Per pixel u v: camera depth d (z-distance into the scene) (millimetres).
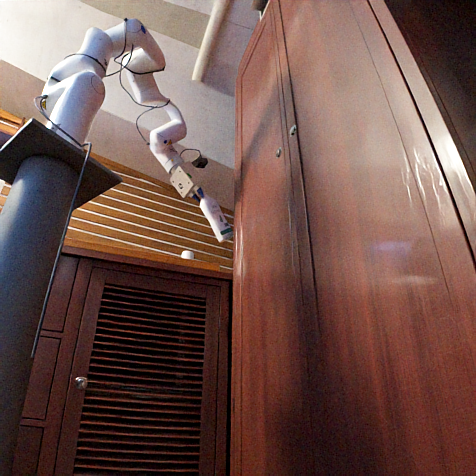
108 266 1103
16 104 1700
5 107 1721
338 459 531
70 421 867
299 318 732
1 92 1642
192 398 999
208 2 1556
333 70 789
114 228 1821
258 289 986
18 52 1514
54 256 652
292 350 733
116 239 1799
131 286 1099
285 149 969
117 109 1717
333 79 782
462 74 574
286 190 914
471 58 649
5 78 1570
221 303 1173
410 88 524
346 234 637
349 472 500
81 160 714
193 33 1686
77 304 1016
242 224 1231
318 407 605
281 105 1060
